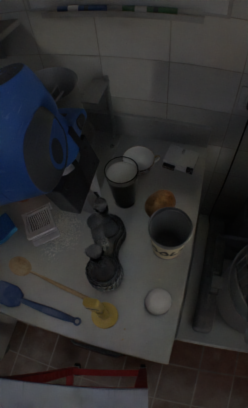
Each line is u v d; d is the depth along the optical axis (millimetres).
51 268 729
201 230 1269
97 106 908
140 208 807
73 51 736
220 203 1205
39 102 331
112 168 729
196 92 753
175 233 739
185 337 1028
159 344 609
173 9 531
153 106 845
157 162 891
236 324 842
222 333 1021
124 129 941
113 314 646
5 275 725
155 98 815
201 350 1346
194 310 1082
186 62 679
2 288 694
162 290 622
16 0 617
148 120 874
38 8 616
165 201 741
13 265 731
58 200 489
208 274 1104
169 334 620
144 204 813
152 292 620
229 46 601
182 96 780
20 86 300
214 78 695
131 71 752
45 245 765
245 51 598
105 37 674
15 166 285
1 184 296
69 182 472
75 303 675
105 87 733
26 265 731
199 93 753
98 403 537
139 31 636
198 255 1207
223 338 1010
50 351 1394
